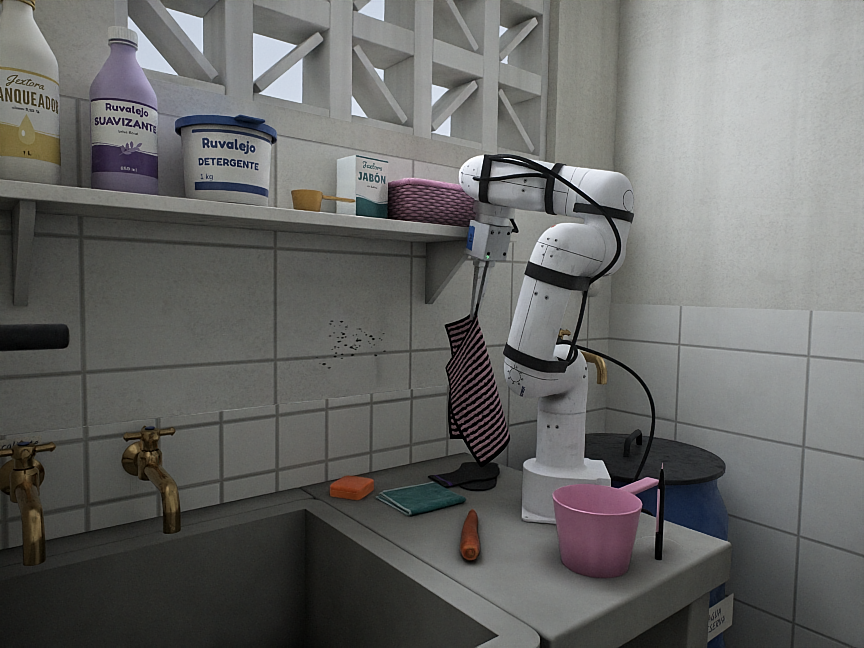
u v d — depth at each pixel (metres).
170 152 0.949
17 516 0.846
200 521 0.950
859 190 1.227
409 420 1.269
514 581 0.772
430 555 0.843
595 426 1.691
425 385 1.300
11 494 0.786
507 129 1.515
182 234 0.968
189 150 0.869
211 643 0.926
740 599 1.433
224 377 1.024
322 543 0.967
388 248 1.218
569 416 0.976
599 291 1.586
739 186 1.414
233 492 1.039
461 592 0.742
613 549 0.777
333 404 1.152
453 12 1.343
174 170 0.954
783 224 1.341
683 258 1.527
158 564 0.870
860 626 1.242
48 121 0.754
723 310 1.446
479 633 0.677
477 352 1.145
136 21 1.025
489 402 1.141
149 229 0.937
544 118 1.534
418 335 1.279
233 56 1.036
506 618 0.685
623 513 0.769
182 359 0.979
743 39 1.398
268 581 0.979
